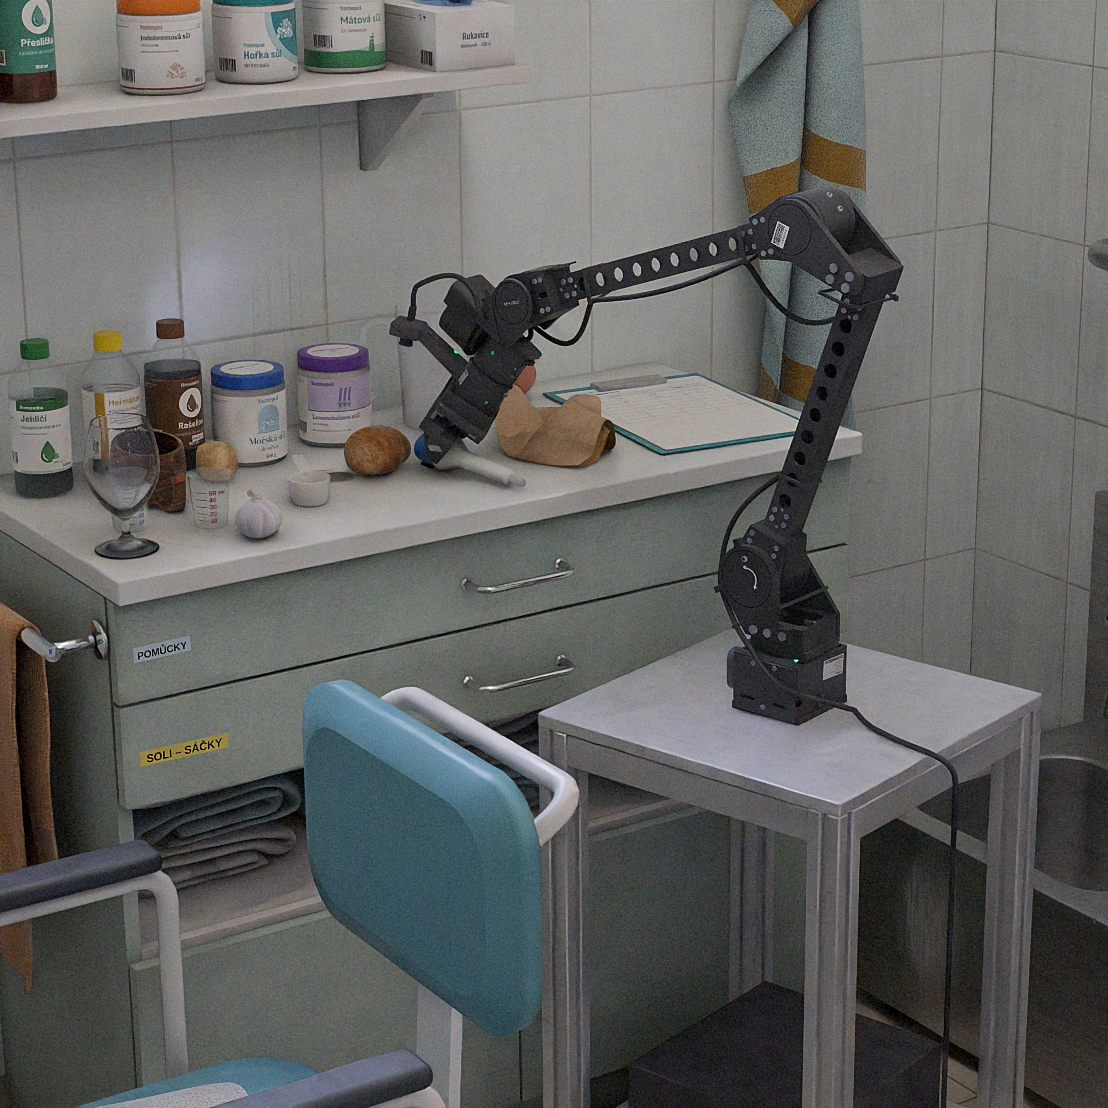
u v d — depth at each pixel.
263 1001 3.115
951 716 2.994
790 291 3.716
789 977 3.565
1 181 3.148
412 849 2.414
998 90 3.933
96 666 2.944
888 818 2.853
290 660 3.018
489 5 3.253
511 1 3.461
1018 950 3.132
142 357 3.304
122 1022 3.069
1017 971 3.140
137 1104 2.459
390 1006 3.217
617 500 3.186
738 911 3.383
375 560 3.046
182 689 2.951
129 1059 3.071
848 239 2.871
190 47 3.062
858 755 2.891
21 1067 3.392
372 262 3.446
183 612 2.928
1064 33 3.800
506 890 2.302
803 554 2.991
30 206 3.175
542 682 3.219
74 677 3.005
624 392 3.550
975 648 4.197
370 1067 2.183
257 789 3.220
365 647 3.068
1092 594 3.920
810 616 3.019
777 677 2.972
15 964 3.118
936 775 2.913
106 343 3.138
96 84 3.154
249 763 3.023
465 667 3.151
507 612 3.164
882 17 3.796
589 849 3.323
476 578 3.128
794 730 2.960
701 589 3.316
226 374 3.231
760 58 3.584
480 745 2.465
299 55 3.316
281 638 3.004
